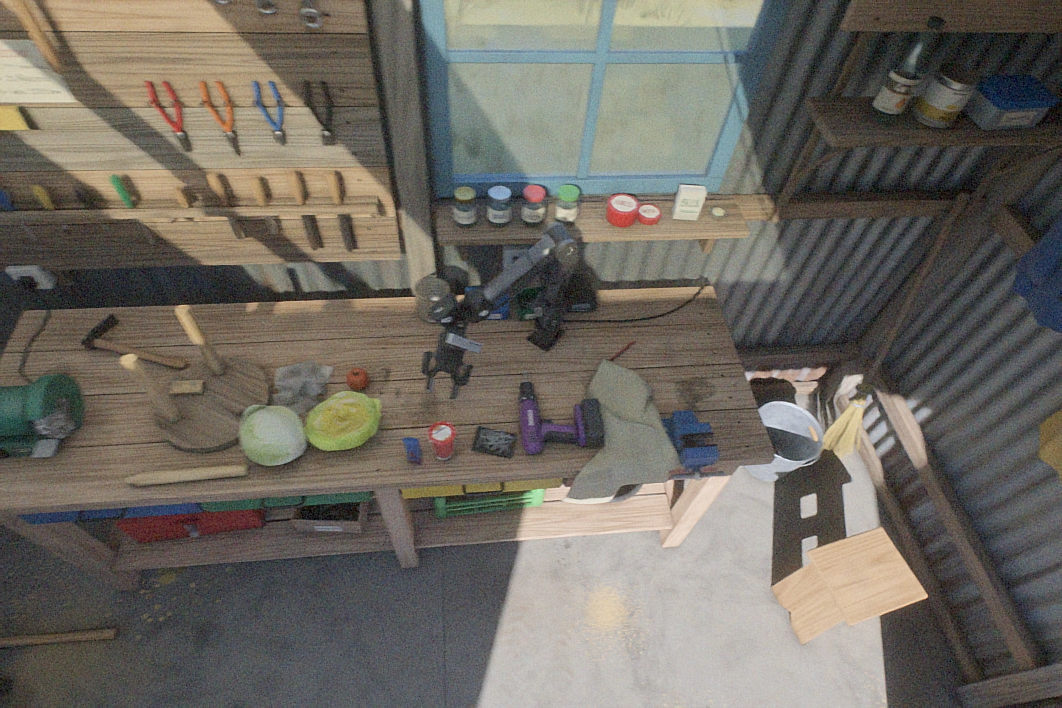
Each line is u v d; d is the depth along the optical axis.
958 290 2.216
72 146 1.481
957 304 2.212
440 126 1.567
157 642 2.142
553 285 1.714
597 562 2.394
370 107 1.474
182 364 1.758
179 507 1.693
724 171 1.773
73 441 1.626
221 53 1.338
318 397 1.748
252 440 1.510
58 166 1.520
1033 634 1.978
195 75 1.371
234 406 1.681
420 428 1.706
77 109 1.408
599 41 1.434
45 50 1.248
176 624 2.180
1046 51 1.627
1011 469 2.034
